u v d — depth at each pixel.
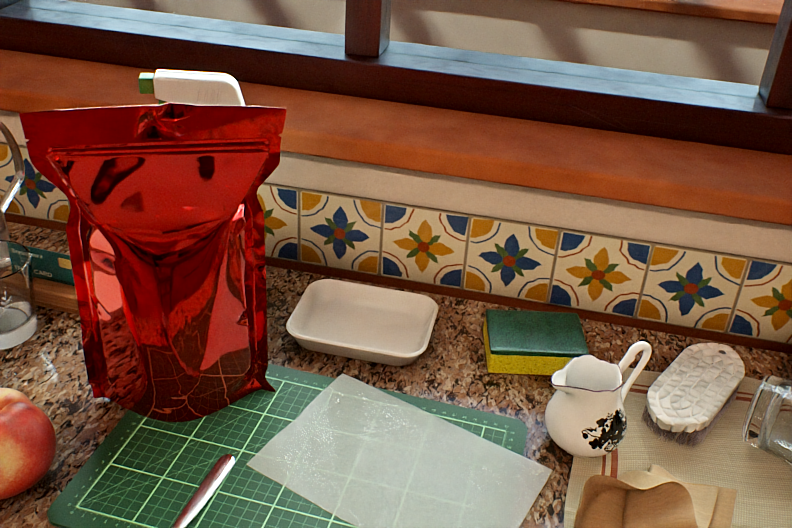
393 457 0.749
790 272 0.893
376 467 0.737
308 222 0.992
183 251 0.684
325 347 0.857
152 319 0.704
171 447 0.744
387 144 0.907
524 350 0.848
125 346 0.729
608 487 0.716
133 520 0.673
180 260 0.685
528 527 0.694
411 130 0.939
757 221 0.877
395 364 0.853
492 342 0.857
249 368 0.793
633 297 0.948
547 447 0.775
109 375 0.767
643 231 0.910
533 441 0.781
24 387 0.804
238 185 0.686
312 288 0.936
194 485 0.708
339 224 0.984
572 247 0.934
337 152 0.922
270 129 0.679
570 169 0.877
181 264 0.687
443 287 1.001
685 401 0.790
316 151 0.927
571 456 0.767
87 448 0.741
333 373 0.848
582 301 0.965
